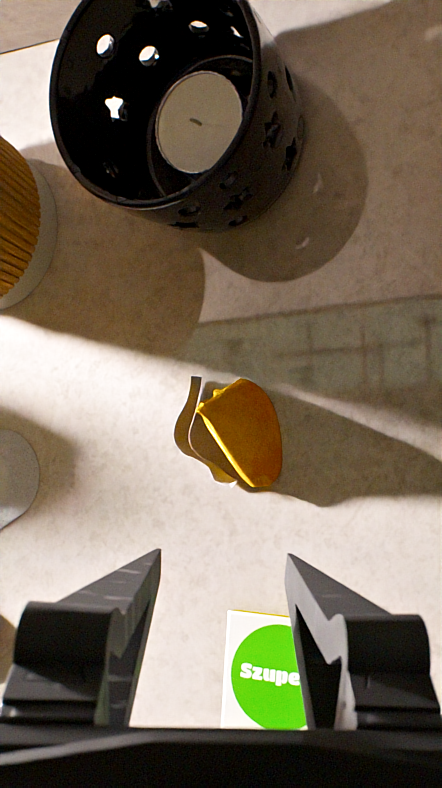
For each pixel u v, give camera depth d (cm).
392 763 17.1
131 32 36.6
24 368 43.2
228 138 36.7
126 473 41.4
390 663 20.9
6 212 38.2
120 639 21.8
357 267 37.2
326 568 38.1
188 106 37.3
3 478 43.5
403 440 36.7
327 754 16.9
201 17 36.5
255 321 38.9
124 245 41.1
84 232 41.8
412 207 36.3
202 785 16.9
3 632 44.1
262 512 39.0
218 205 34.9
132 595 23.4
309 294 38.0
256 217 38.1
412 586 36.8
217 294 39.5
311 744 16.7
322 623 23.1
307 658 25.3
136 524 41.3
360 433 37.4
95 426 41.9
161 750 16.5
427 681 20.8
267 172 35.2
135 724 41.6
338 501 37.8
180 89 37.4
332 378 37.7
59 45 35.0
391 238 36.6
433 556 36.4
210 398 39.8
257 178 34.9
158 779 16.8
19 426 43.4
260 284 38.7
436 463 36.3
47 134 42.3
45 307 42.7
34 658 19.9
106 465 41.8
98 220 41.5
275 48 33.8
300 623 26.1
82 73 36.2
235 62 38.1
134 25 36.4
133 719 41.7
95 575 42.2
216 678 40.1
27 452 43.2
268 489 38.9
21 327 43.2
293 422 38.4
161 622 41.0
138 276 40.8
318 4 37.4
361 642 20.8
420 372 36.4
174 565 40.7
